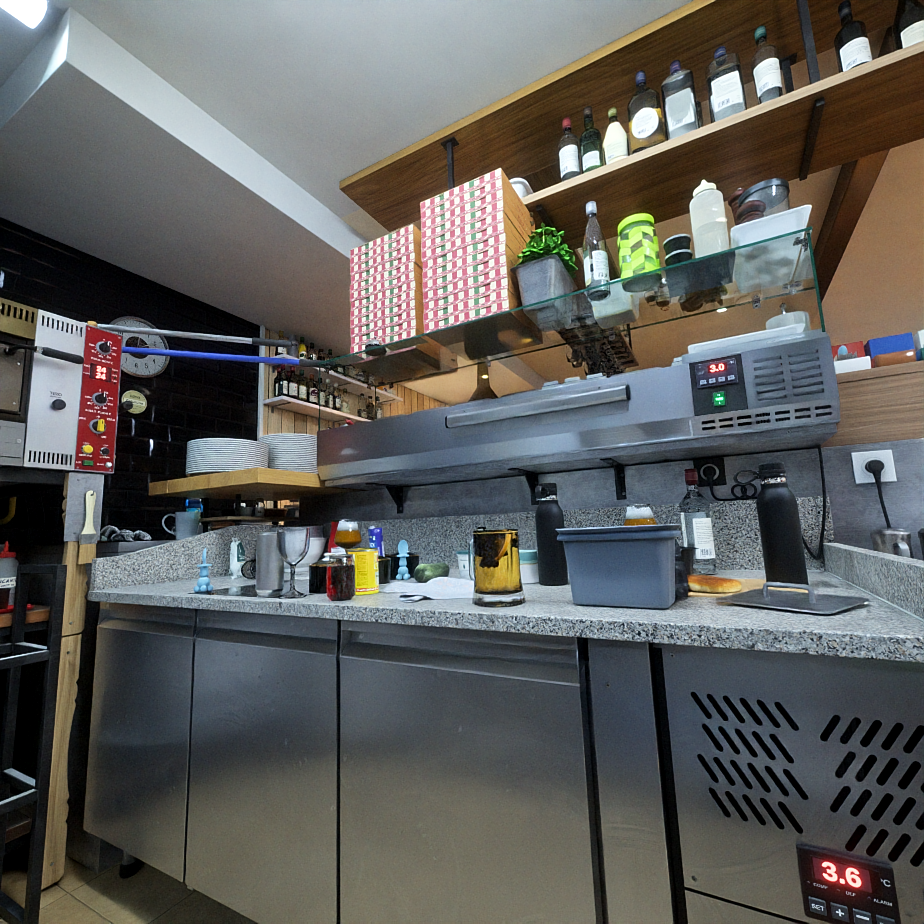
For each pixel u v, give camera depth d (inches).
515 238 66.18
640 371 53.00
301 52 68.20
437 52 68.94
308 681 41.29
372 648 39.17
